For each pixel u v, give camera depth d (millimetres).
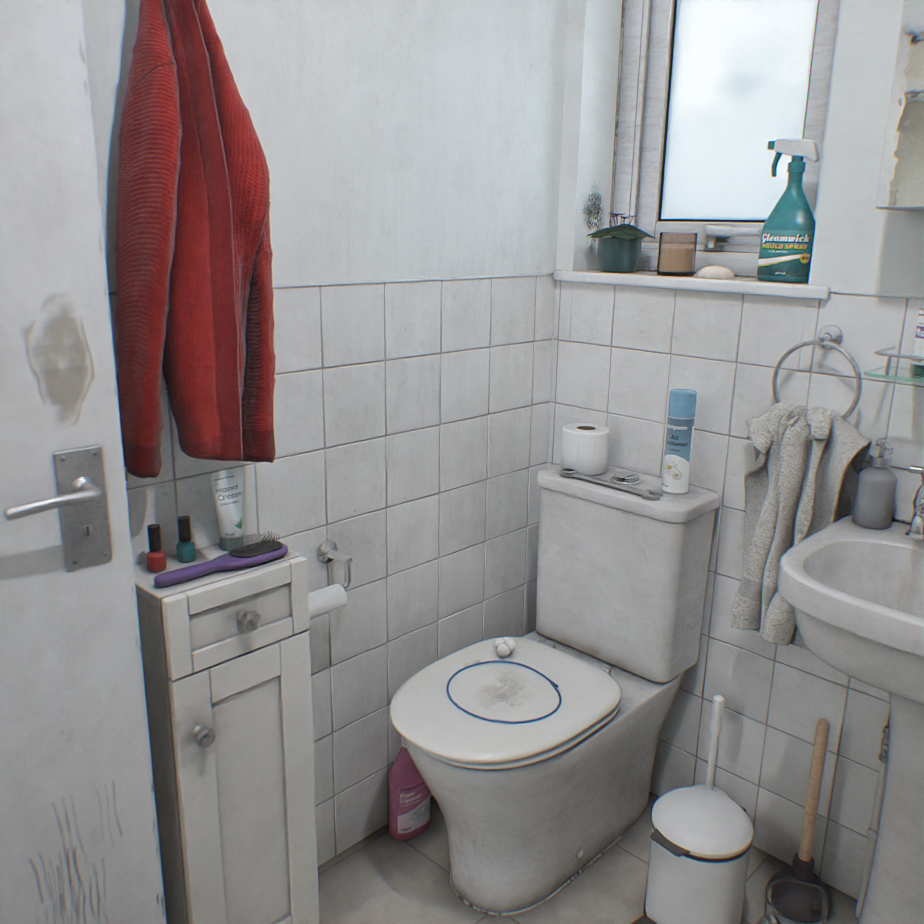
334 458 1680
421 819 1968
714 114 1891
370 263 1648
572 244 2007
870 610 1237
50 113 1047
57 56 1040
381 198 1636
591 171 1996
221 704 1405
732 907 1631
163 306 1232
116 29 1234
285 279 1519
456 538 1987
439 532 1943
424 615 1960
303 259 1538
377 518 1795
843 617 1269
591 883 1841
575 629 1967
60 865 1256
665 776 2101
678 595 1792
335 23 1489
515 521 2135
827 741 1689
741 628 1721
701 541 1816
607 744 1710
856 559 1517
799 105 1764
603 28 1926
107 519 1198
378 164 1615
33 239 1062
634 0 1939
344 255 1601
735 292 1732
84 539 1180
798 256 1679
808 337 1665
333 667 1789
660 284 1844
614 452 2031
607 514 1840
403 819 1939
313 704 1769
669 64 1940
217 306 1257
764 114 1816
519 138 1874
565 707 1657
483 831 1660
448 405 1880
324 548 1694
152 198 1200
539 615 2039
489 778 1549
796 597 1340
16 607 1136
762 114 1819
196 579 1366
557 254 2041
